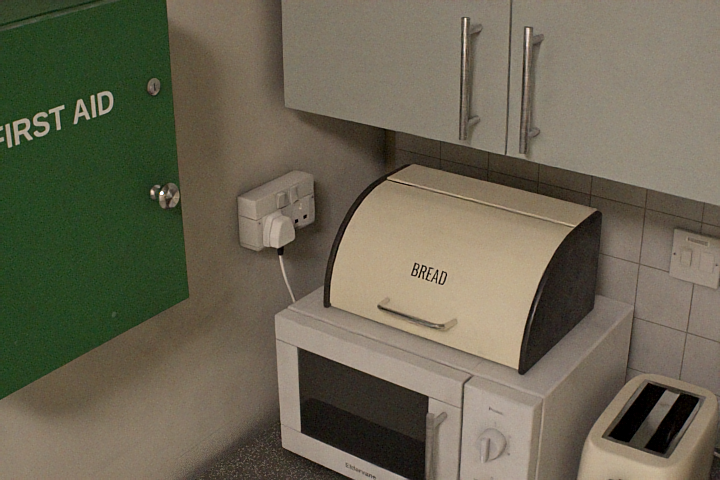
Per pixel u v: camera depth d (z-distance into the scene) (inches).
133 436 61.39
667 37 47.48
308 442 65.78
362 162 74.71
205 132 60.55
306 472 66.04
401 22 56.56
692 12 46.26
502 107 54.50
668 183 50.04
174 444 64.73
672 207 63.60
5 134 42.22
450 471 58.95
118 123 47.41
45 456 55.69
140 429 61.77
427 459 57.29
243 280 66.72
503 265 57.76
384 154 76.83
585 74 50.85
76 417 57.08
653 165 50.22
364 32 58.33
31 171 43.85
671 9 46.86
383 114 59.51
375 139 75.38
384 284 61.29
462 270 58.78
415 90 57.57
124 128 47.80
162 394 62.74
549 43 51.49
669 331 66.64
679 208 63.32
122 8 45.86
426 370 57.49
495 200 62.31
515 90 53.66
